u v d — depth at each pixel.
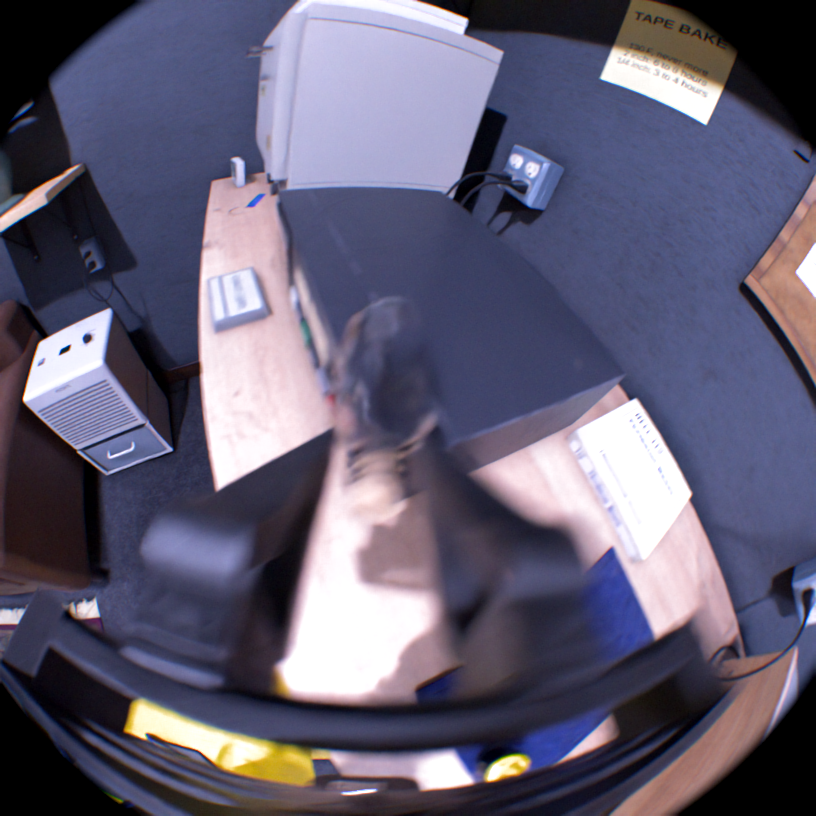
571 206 0.445
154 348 0.998
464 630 0.071
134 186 0.503
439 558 0.085
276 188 0.473
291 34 0.186
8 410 0.378
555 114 0.368
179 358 1.113
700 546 0.319
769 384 0.227
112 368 0.617
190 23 0.195
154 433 0.876
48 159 0.236
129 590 0.698
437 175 0.483
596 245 0.435
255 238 0.474
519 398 0.222
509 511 0.070
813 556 0.137
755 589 0.233
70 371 0.512
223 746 0.204
